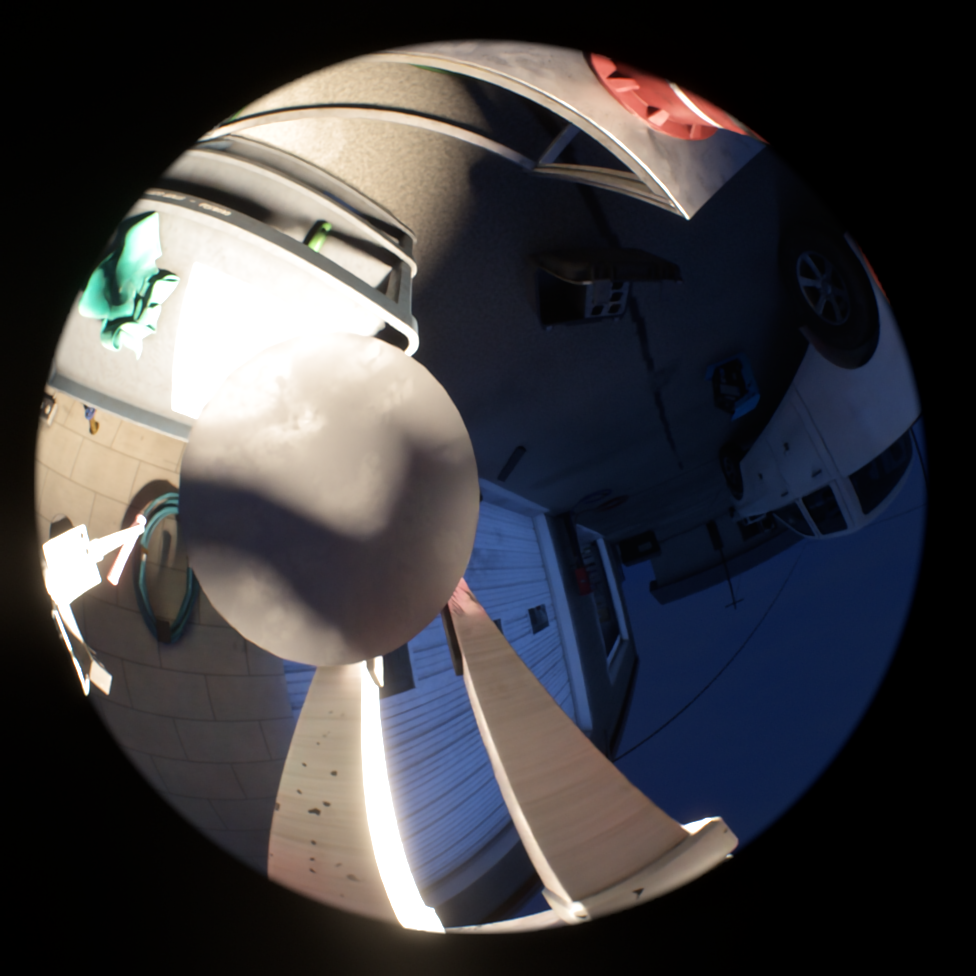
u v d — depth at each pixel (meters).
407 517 0.062
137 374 0.167
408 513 0.062
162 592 0.456
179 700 0.300
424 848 0.595
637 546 10.938
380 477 0.056
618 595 7.631
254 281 0.191
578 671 3.176
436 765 1.180
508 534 3.394
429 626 1.796
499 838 0.922
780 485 1.705
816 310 0.438
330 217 0.307
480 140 0.318
